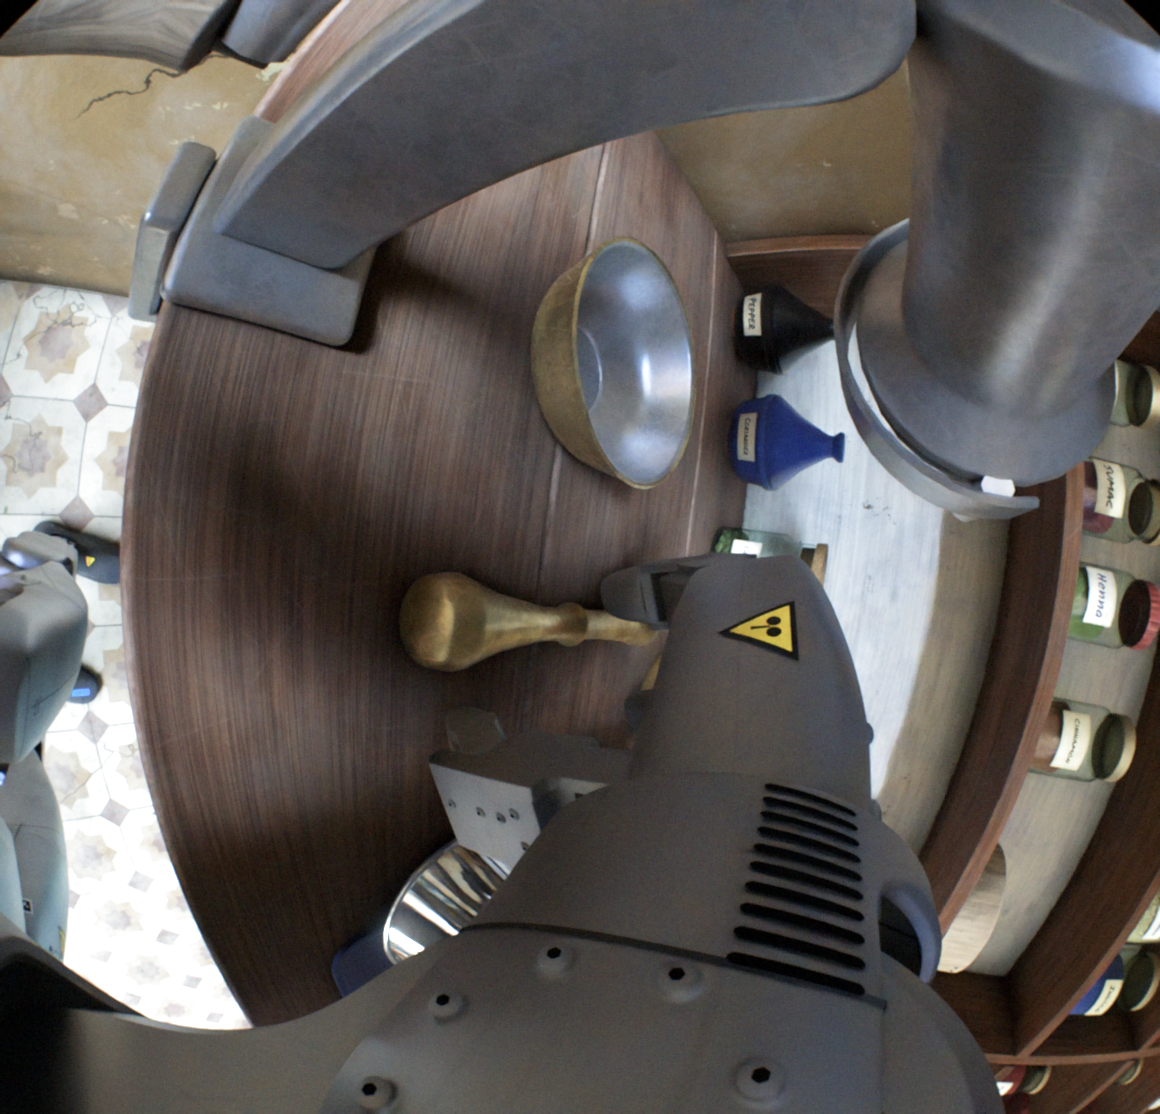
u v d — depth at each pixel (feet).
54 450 1.308
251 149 0.222
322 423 0.419
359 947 0.512
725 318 1.363
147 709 0.298
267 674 0.410
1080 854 0.893
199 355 0.292
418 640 0.495
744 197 1.036
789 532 1.722
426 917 0.553
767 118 0.689
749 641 0.229
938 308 0.243
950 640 1.353
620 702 1.134
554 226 0.631
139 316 0.336
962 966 0.805
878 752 1.500
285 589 0.419
